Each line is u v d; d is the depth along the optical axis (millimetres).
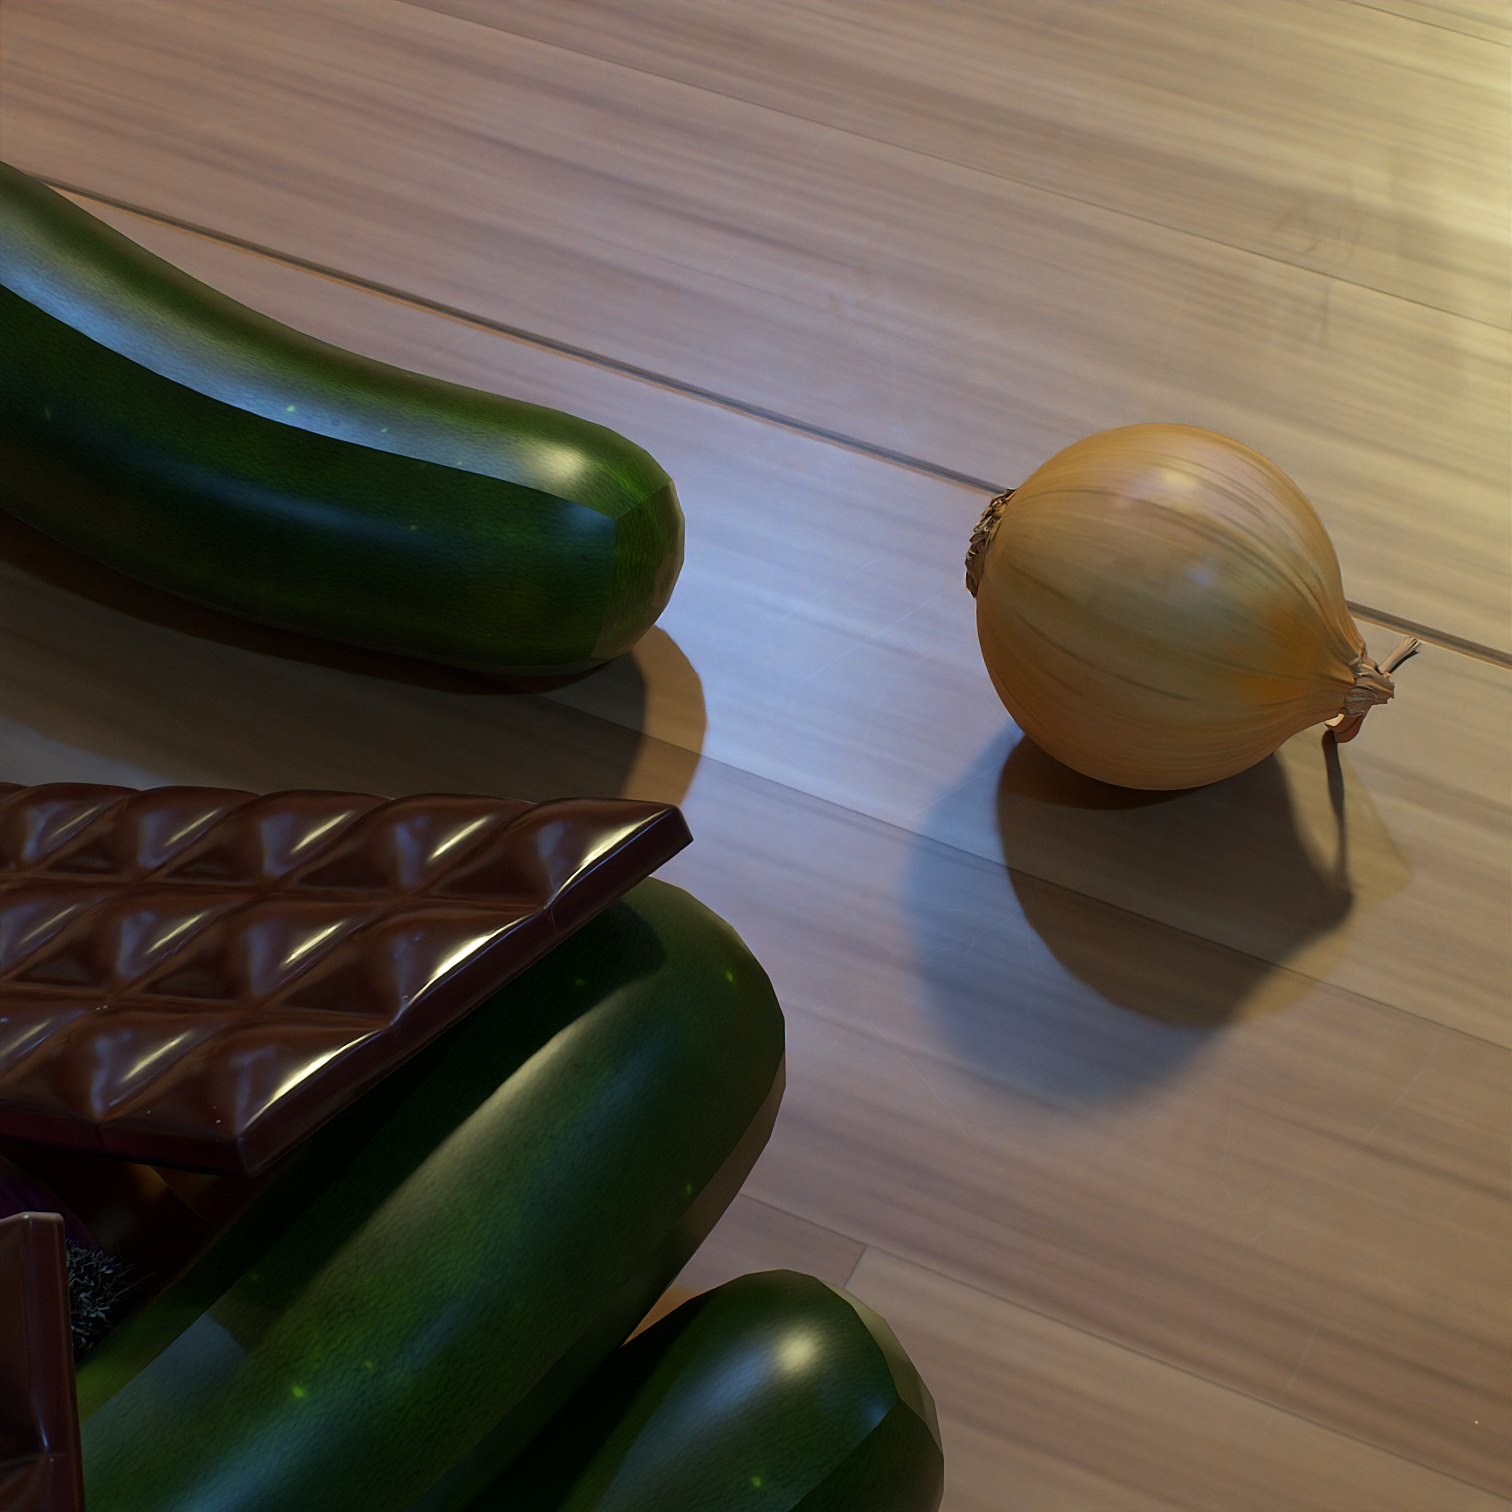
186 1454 386
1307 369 577
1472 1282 476
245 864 460
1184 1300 478
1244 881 518
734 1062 436
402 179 619
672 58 632
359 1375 394
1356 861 519
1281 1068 499
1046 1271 482
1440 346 578
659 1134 424
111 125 633
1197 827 524
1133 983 509
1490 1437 462
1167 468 498
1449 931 510
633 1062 425
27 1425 361
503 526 519
